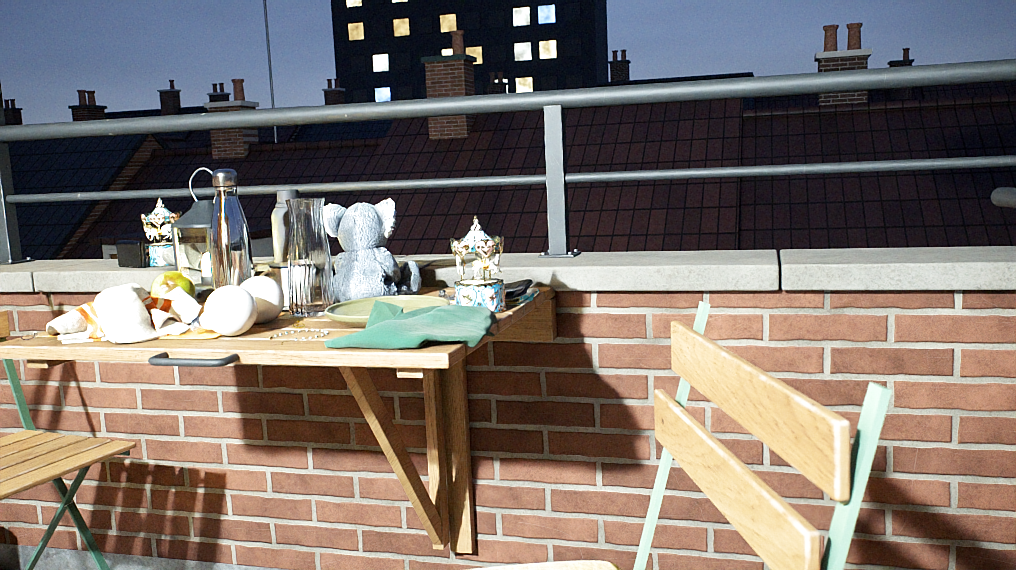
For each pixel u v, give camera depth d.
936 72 1.690
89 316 1.426
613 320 1.772
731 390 0.831
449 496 1.894
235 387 2.037
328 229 1.656
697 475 0.881
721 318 1.713
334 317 1.415
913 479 1.659
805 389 1.689
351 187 2.066
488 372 1.861
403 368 1.240
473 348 1.297
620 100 1.861
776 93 1.780
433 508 1.803
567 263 1.809
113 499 2.178
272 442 2.031
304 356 1.254
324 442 1.994
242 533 2.089
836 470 0.626
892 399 1.649
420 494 1.736
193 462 2.098
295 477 2.028
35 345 1.388
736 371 0.814
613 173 1.897
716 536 1.778
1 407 2.233
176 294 1.615
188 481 2.110
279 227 1.744
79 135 2.246
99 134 2.230
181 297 1.621
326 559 2.036
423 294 1.740
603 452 1.817
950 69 1.684
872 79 1.722
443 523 1.854
